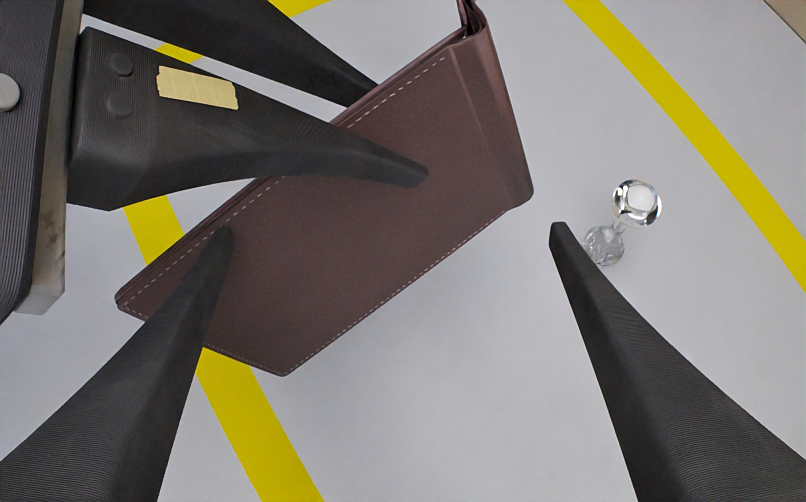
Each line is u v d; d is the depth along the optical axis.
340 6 0.583
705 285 0.472
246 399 0.424
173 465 0.402
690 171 0.517
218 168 0.109
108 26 0.570
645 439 0.085
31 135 0.071
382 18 0.577
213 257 0.127
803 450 0.414
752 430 0.079
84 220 0.479
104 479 0.073
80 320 0.443
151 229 0.477
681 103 0.549
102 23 0.572
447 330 0.451
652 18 0.596
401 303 0.459
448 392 0.432
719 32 0.595
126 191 0.093
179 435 0.411
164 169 0.094
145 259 0.466
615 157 0.519
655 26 0.591
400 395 0.430
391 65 0.553
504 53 0.564
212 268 0.124
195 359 0.110
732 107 0.551
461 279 0.468
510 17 0.584
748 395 0.434
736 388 0.436
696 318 0.460
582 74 0.557
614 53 0.571
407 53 0.559
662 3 0.607
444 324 0.453
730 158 0.525
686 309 0.463
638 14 0.597
